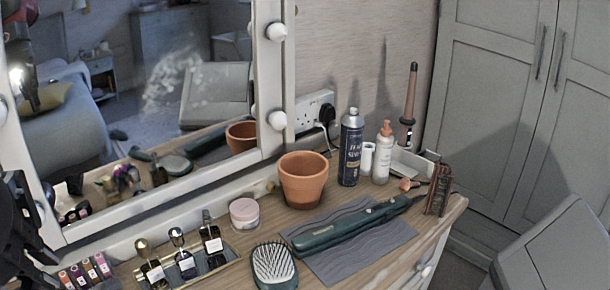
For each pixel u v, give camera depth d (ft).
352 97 3.580
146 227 2.000
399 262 2.020
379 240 2.187
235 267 1.978
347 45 3.230
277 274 1.819
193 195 2.324
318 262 2.023
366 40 3.397
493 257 4.632
